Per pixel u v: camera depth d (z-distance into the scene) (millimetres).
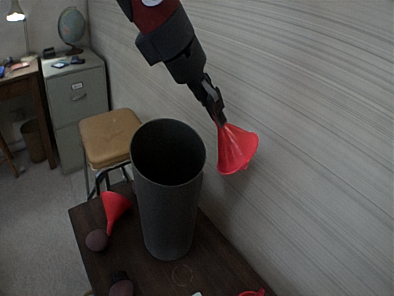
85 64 1604
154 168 750
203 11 724
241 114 701
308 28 460
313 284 596
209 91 417
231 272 672
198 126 904
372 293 439
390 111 355
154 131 713
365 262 449
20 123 1908
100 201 849
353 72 402
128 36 1272
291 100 545
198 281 645
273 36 541
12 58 1662
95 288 595
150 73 1142
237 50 651
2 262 1121
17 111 1840
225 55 695
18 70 1460
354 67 398
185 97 932
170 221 567
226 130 510
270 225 700
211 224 810
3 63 1557
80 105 1654
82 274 1180
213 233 781
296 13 473
